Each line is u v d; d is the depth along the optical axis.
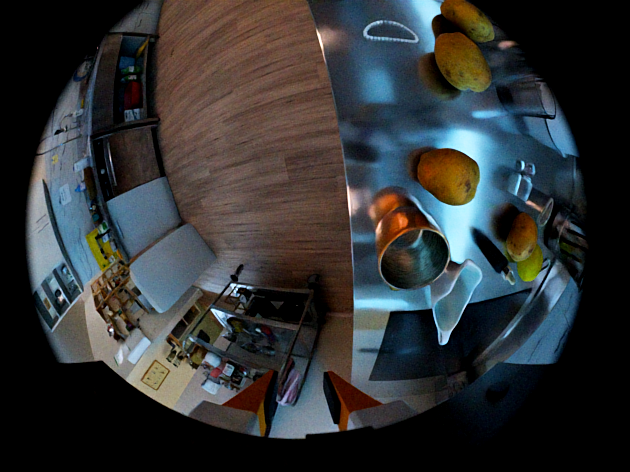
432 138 0.177
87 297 1.989
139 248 1.135
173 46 0.691
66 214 0.499
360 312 0.366
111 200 0.833
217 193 1.387
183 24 0.530
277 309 1.478
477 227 0.205
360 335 0.414
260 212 1.357
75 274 0.560
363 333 0.406
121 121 1.005
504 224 0.179
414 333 0.356
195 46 0.717
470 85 0.088
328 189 1.128
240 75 0.857
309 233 1.326
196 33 0.629
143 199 1.178
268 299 1.473
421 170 0.176
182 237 1.512
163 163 1.409
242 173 1.234
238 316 1.152
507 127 0.109
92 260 0.847
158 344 1.436
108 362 0.781
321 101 0.865
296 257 1.473
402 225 0.177
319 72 0.768
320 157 1.041
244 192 1.309
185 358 2.286
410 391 0.665
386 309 0.342
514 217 0.164
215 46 0.725
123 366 0.866
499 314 0.253
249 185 1.268
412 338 0.368
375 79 0.162
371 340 0.416
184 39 0.656
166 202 1.453
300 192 1.190
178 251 1.421
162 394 1.508
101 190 0.691
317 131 0.965
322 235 1.304
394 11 0.083
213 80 0.897
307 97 0.870
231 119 1.042
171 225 1.522
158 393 1.440
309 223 1.286
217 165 1.256
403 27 0.098
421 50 0.113
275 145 1.073
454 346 0.354
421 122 0.172
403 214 0.191
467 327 0.304
